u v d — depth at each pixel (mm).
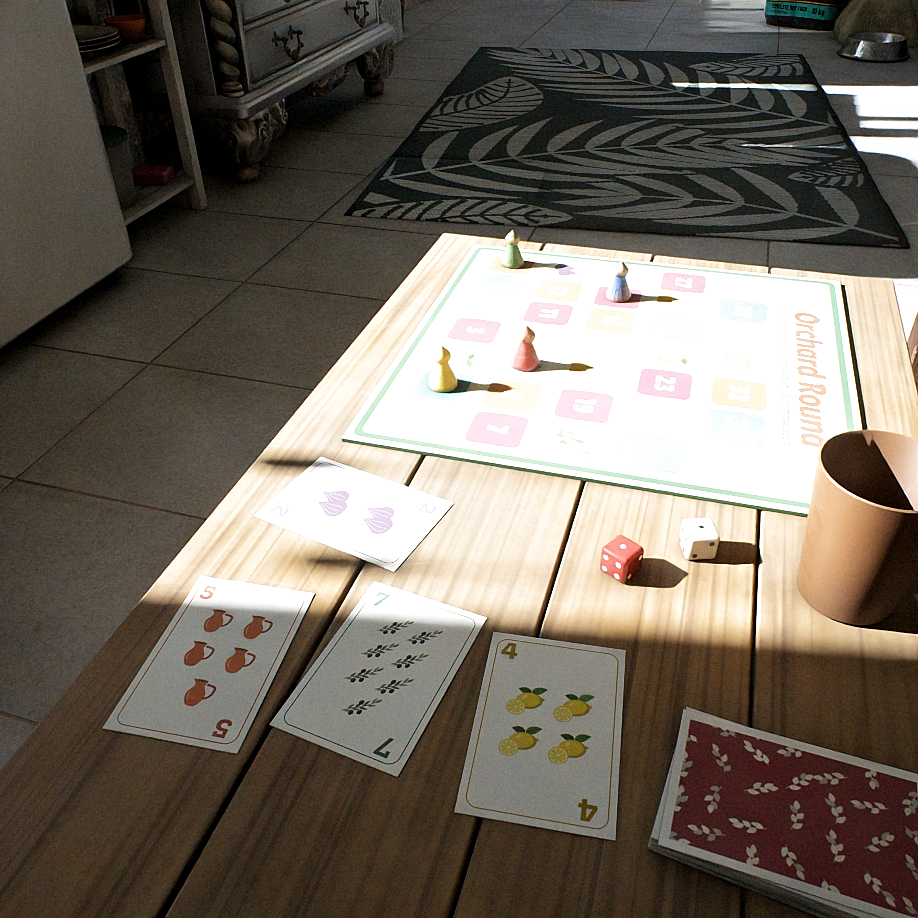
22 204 1402
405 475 491
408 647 388
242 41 1986
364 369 587
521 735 350
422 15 3999
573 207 1981
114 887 303
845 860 296
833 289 667
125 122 2033
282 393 1362
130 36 1748
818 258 1741
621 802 326
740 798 315
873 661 378
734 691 366
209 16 1944
